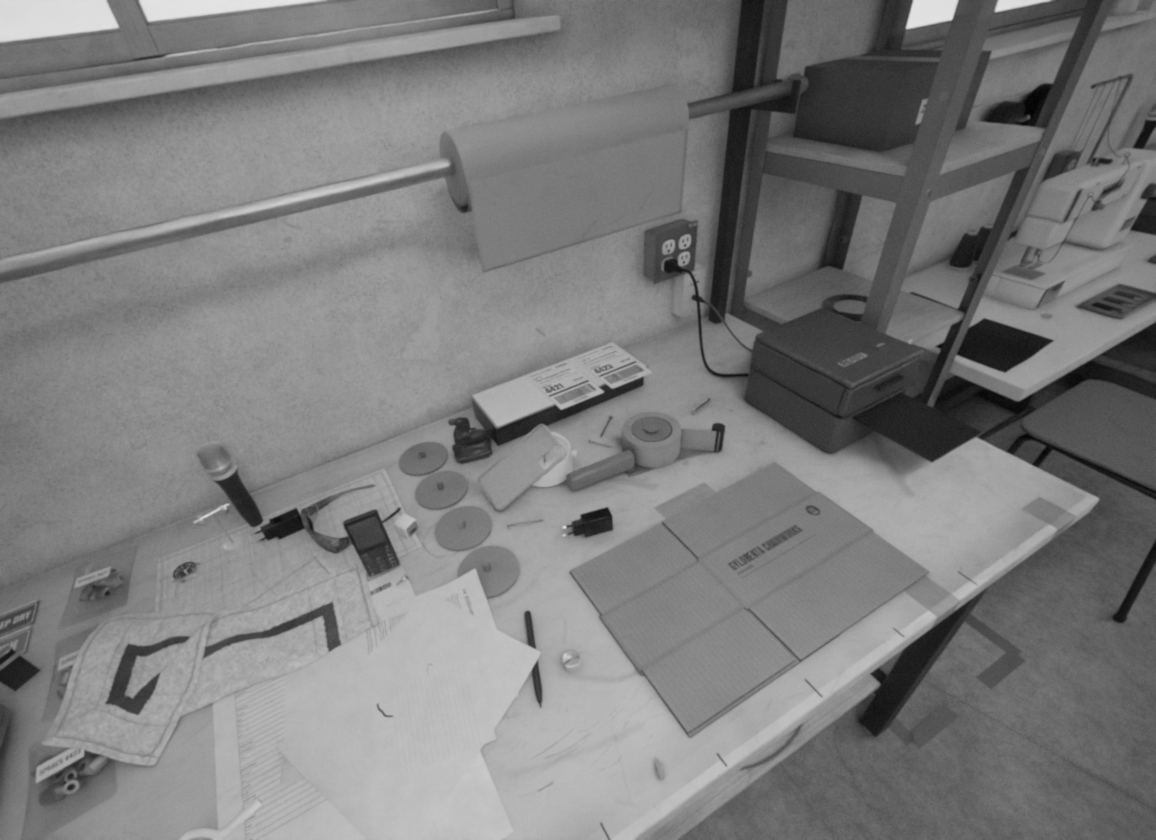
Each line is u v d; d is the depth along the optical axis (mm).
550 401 1096
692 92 1078
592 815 590
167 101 722
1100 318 1474
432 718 687
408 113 862
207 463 874
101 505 956
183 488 1010
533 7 921
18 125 669
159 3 771
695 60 1046
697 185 1203
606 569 829
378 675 740
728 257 1282
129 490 965
